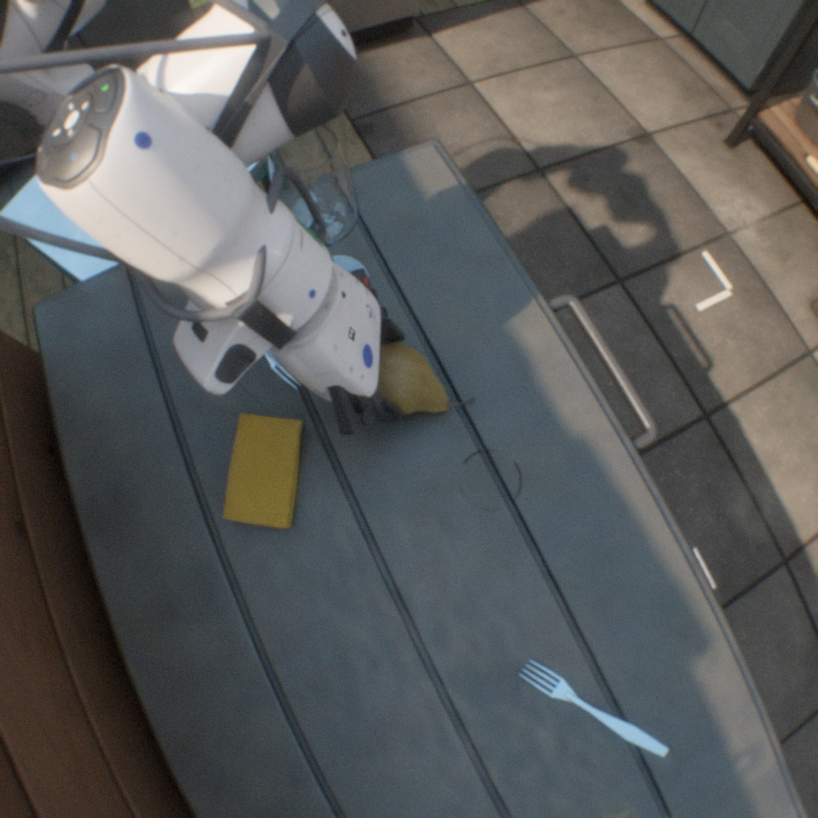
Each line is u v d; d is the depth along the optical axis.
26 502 0.555
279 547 0.505
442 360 0.567
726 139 1.461
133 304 0.595
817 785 0.872
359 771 0.435
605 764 0.431
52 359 0.574
